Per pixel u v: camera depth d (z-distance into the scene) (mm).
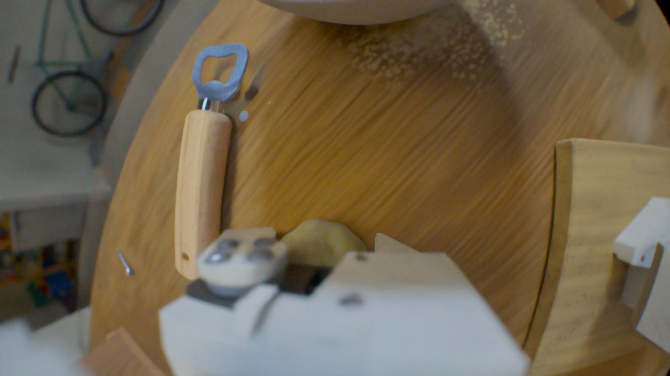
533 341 92
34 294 1629
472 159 103
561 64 81
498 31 89
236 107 132
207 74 136
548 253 95
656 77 54
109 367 161
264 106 128
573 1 69
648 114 62
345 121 117
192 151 117
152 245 169
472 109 100
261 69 125
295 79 121
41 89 828
